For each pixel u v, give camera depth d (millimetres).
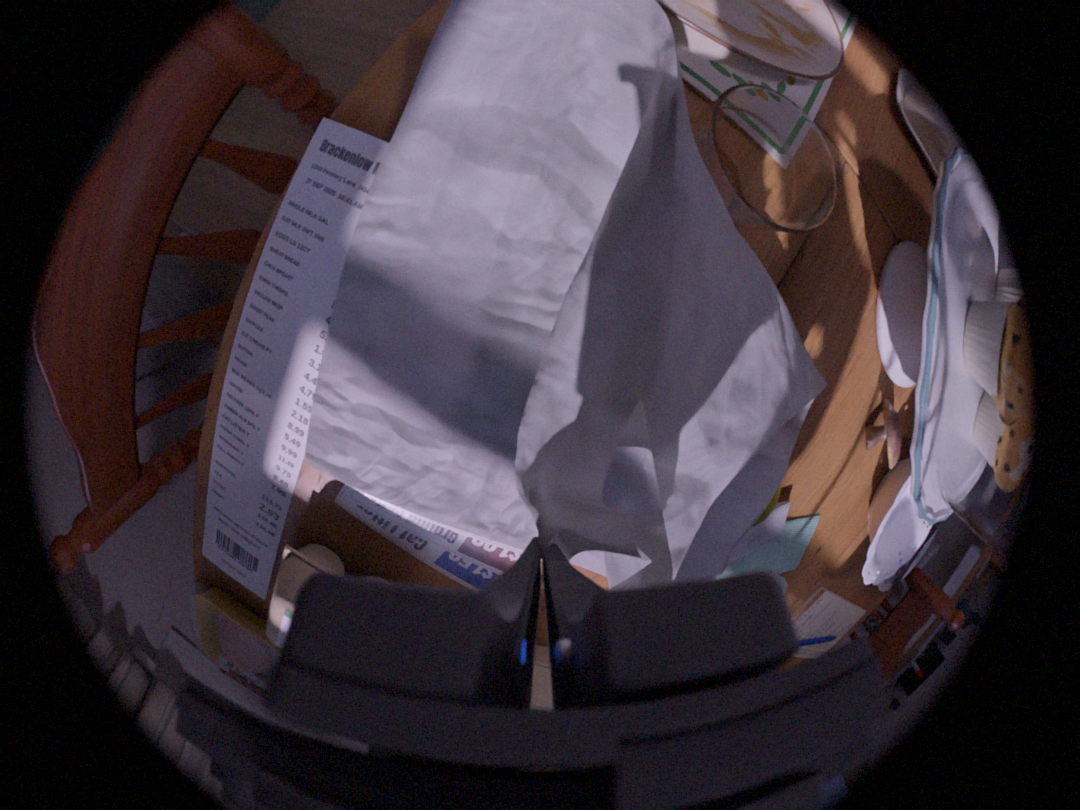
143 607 312
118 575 303
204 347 912
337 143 160
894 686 749
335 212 179
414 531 256
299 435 231
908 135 144
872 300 206
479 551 263
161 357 652
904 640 309
